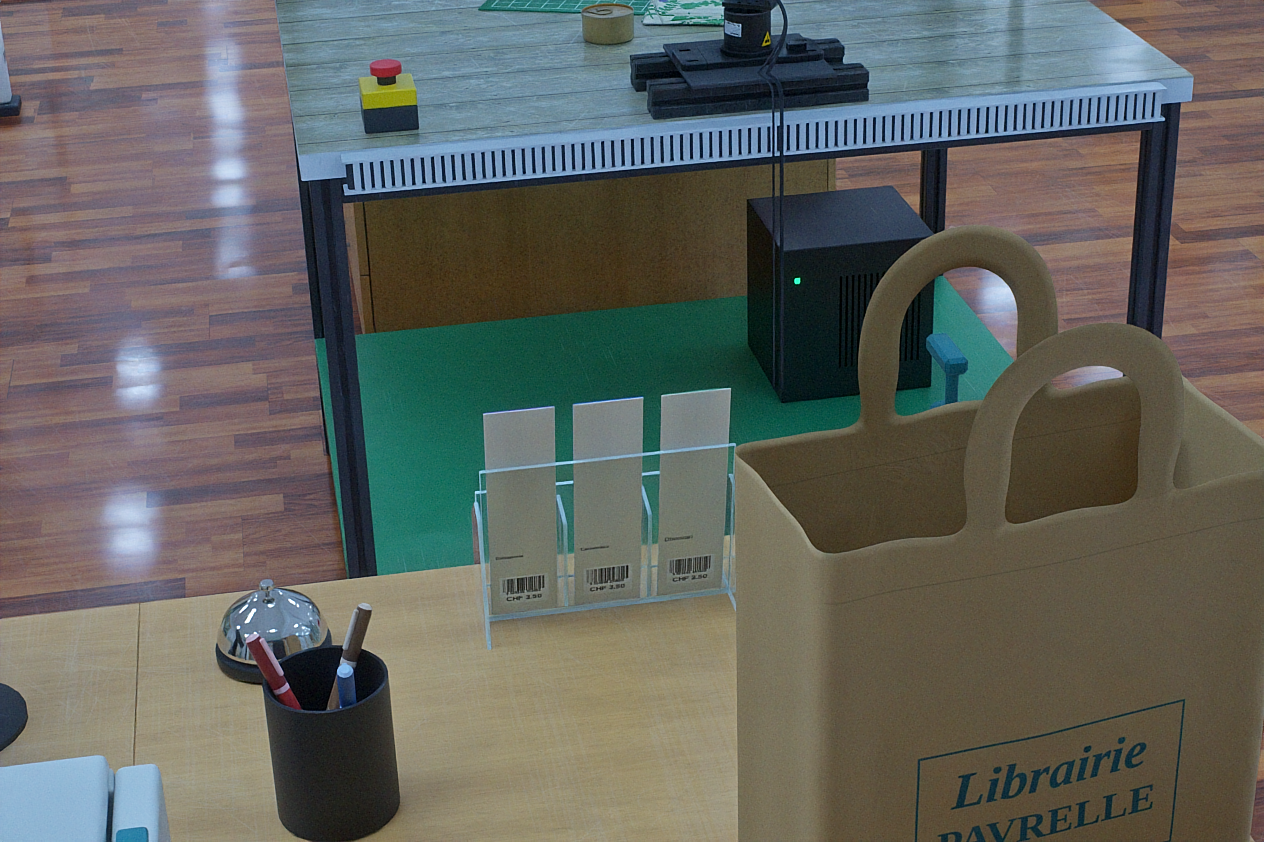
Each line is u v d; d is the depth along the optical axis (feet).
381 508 10.751
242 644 5.167
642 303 13.605
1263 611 3.822
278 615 5.186
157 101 19.263
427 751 4.921
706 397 5.096
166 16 21.748
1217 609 3.794
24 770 4.232
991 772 3.775
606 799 4.738
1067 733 3.790
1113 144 17.474
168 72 20.036
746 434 11.353
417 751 4.922
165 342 14.536
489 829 4.655
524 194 13.159
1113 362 3.473
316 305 12.541
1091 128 9.485
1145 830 3.956
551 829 4.648
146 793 4.220
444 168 8.904
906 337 11.631
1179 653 3.804
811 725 3.660
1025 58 9.728
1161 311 9.941
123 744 4.982
